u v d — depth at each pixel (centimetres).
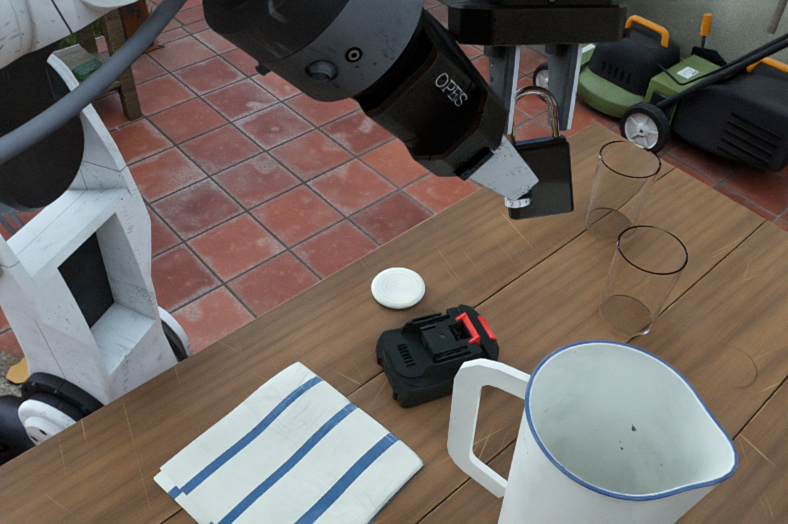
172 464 64.1
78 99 23.3
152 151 219.8
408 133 38.5
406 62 36.4
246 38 32.1
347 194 209.0
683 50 273.9
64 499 61.8
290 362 73.4
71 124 61.3
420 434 68.1
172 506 61.9
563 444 59.6
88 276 73.9
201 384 71.0
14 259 59.0
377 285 80.2
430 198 209.3
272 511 61.4
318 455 65.1
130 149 220.1
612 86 237.8
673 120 226.9
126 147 220.7
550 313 79.6
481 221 89.9
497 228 89.1
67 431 66.5
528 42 45.1
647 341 77.3
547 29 45.1
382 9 32.8
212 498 62.0
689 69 229.9
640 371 51.6
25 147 22.2
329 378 72.2
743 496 64.7
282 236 195.4
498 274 83.5
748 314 80.7
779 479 66.0
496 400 71.2
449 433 57.8
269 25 31.1
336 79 34.5
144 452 65.4
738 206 94.3
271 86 248.4
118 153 68.0
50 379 76.6
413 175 216.6
